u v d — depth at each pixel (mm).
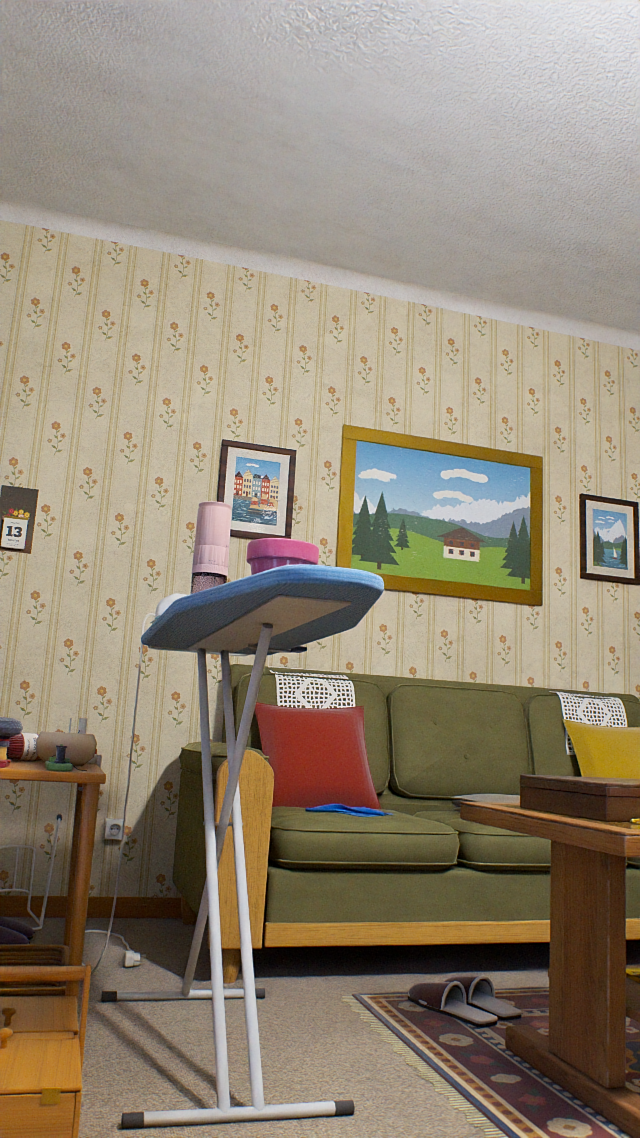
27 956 1886
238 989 2092
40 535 3059
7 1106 1080
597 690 3596
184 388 3309
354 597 1298
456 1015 2001
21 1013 1373
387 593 3401
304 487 3379
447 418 3619
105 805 2961
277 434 3386
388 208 3118
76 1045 1250
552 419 3770
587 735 3168
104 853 2933
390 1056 1752
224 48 2411
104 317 3268
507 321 3794
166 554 3177
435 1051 1775
